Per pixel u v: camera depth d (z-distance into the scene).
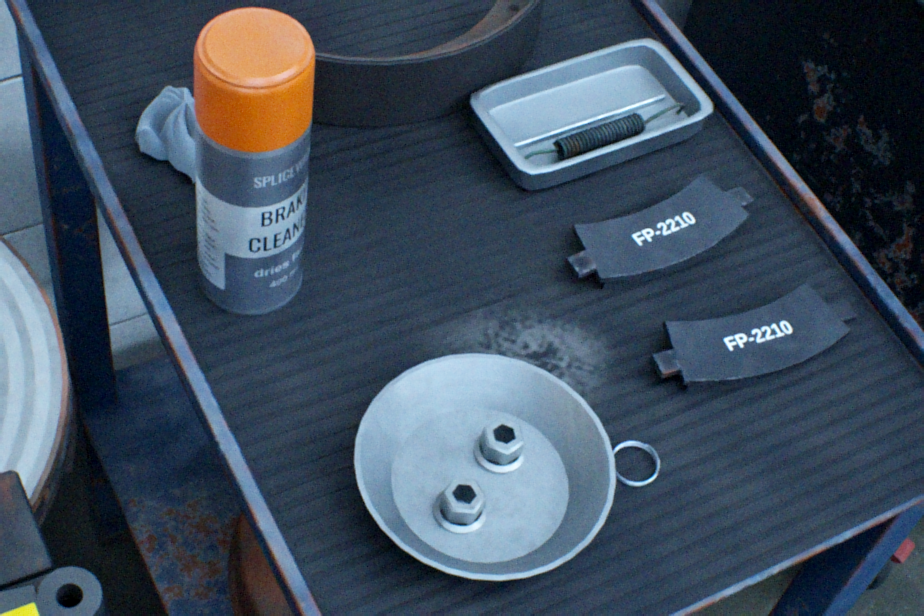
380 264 0.955
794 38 1.344
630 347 0.940
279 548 0.808
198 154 0.827
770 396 0.930
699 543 0.858
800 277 0.994
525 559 0.818
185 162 0.967
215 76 0.765
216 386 0.883
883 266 1.341
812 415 0.925
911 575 1.788
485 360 0.876
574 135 1.022
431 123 1.037
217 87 0.767
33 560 0.721
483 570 0.799
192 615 1.342
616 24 1.127
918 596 1.771
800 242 1.013
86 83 1.021
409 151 1.019
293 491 0.846
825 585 1.085
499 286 0.956
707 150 1.057
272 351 0.904
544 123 1.046
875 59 1.257
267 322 0.916
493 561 0.822
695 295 0.973
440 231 0.979
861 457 0.910
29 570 0.718
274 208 0.842
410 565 0.827
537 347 0.931
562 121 1.050
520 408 0.881
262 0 1.094
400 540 0.795
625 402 0.913
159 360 1.507
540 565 0.800
